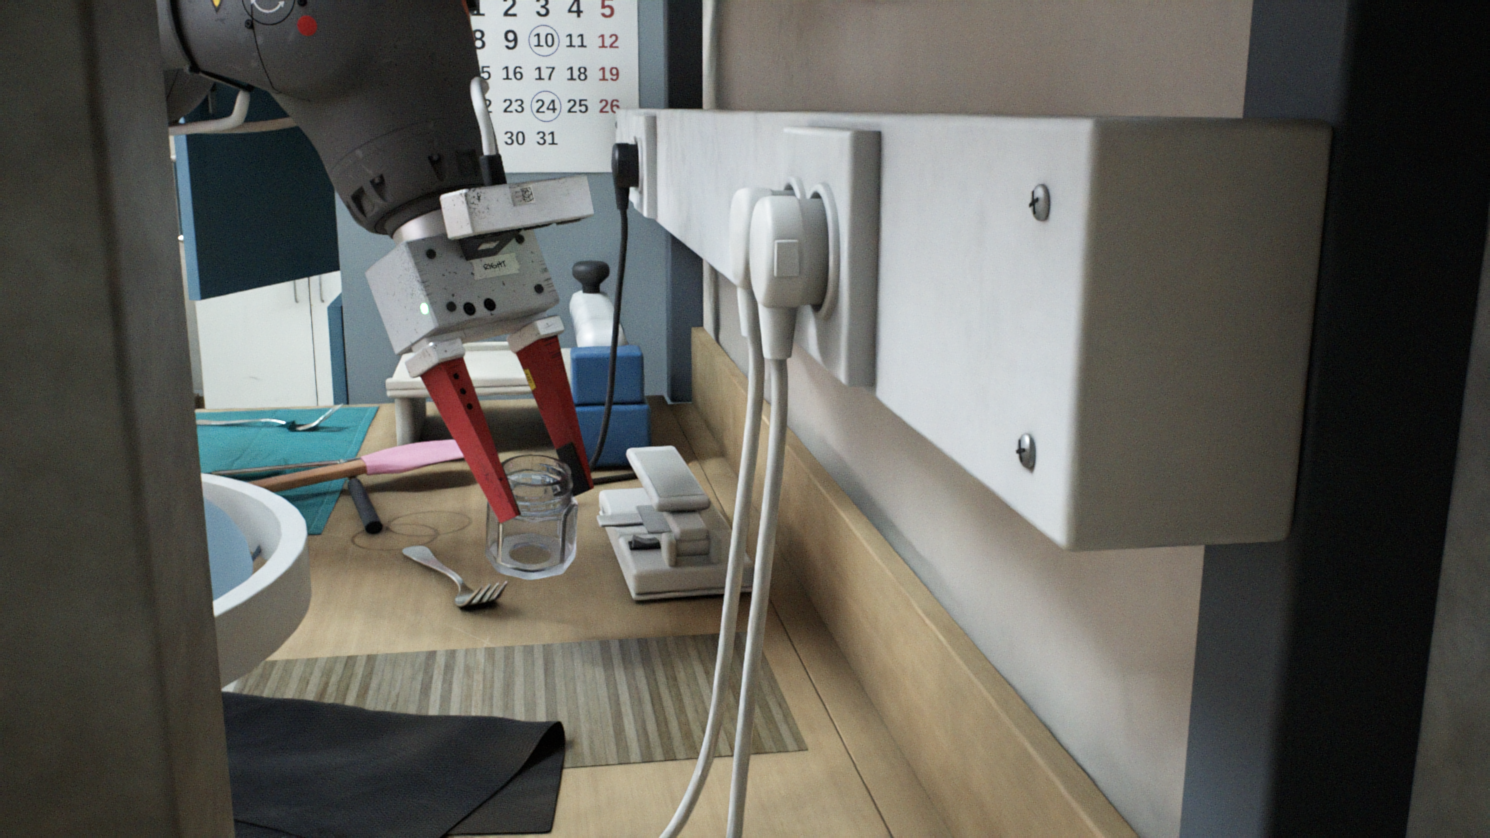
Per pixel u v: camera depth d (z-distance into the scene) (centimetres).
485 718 72.6
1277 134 27.4
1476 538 24.8
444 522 111.4
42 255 17.3
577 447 82.8
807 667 82.8
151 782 19.1
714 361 136.8
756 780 68.9
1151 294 27.7
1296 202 27.8
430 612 91.6
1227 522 29.2
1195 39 45.2
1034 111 59.4
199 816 20.6
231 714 73.5
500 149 161.0
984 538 67.9
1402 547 30.3
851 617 81.9
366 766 69.5
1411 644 31.0
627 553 96.7
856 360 43.5
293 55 73.8
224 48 74.7
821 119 50.1
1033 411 30.1
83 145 17.0
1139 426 28.4
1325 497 29.7
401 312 78.6
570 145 162.2
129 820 19.2
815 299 44.9
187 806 19.9
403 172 77.2
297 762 70.0
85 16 16.7
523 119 160.7
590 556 103.1
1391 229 28.5
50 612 18.3
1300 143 27.5
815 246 43.8
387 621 90.0
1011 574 64.3
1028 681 62.5
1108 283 27.5
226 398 491.7
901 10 79.1
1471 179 28.5
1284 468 29.2
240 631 38.2
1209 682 33.7
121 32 18.0
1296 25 29.0
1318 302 28.7
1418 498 30.1
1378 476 29.8
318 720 73.2
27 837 19.0
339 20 73.4
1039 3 58.4
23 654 18.4
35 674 18.5
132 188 18.2
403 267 77.4
